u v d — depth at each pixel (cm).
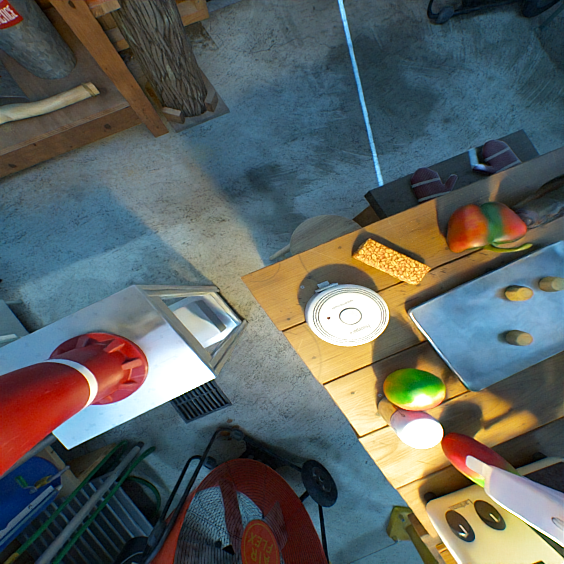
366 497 109.6
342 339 27.1
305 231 60.9
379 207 60.9
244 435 106.6
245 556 61.3
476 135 105.9
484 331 30.7
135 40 70.0
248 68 101.5
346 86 103.2
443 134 105.4
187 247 103.1
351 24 102.4
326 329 26.9
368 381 30.8
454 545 25.0
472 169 60.1
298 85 102.5
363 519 109.9
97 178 100.8
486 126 105.9
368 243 28.7
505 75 105.5
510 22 104.8
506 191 30.6
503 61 105.2
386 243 30.3
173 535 59.9
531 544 22.9
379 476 109.5
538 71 105.9
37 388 26.1
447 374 31.1
